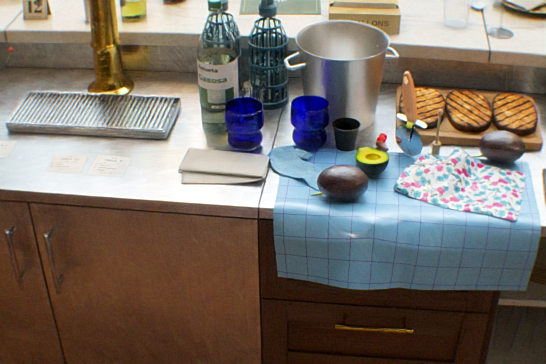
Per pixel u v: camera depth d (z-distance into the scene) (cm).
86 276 190.7
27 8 218.8
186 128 198.0
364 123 195.7
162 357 202.8
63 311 198.3
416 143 184.4
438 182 175.4
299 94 210.6
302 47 195.9
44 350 207.6
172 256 183.8
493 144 181.2
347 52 202.2
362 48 200.2
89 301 195.2
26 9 218.9
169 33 211.1
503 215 168.2
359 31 198.7
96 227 181.9
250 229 176.9
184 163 182.6
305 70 189.9
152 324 196.7
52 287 194.2
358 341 192.7
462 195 175.1
